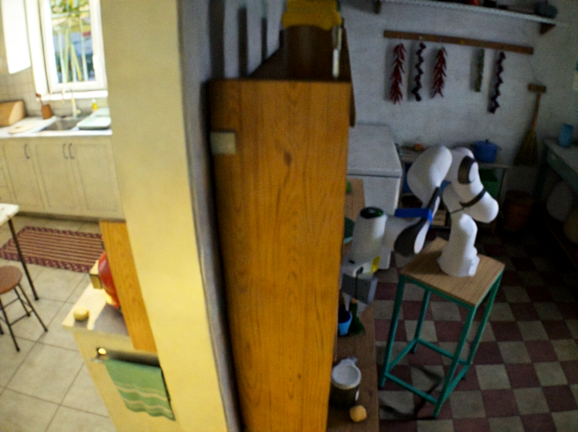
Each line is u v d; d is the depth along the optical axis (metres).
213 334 0.828
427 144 3.724
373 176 2.878
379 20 3.271
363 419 1.216
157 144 0.639
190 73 0.611
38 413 1.969
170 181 0.667
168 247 0.727
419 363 2.430
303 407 1.085
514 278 3.135
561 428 1.902
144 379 1.409
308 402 1.073
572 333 2.550
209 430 0.987
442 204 3.794
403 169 3.508
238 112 0.730
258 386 1.059
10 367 2.228
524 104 3.445
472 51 3.296
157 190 0.676
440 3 2.893
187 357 0.857
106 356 1.480
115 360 1.415
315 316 0.925
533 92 3.383
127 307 0.864
